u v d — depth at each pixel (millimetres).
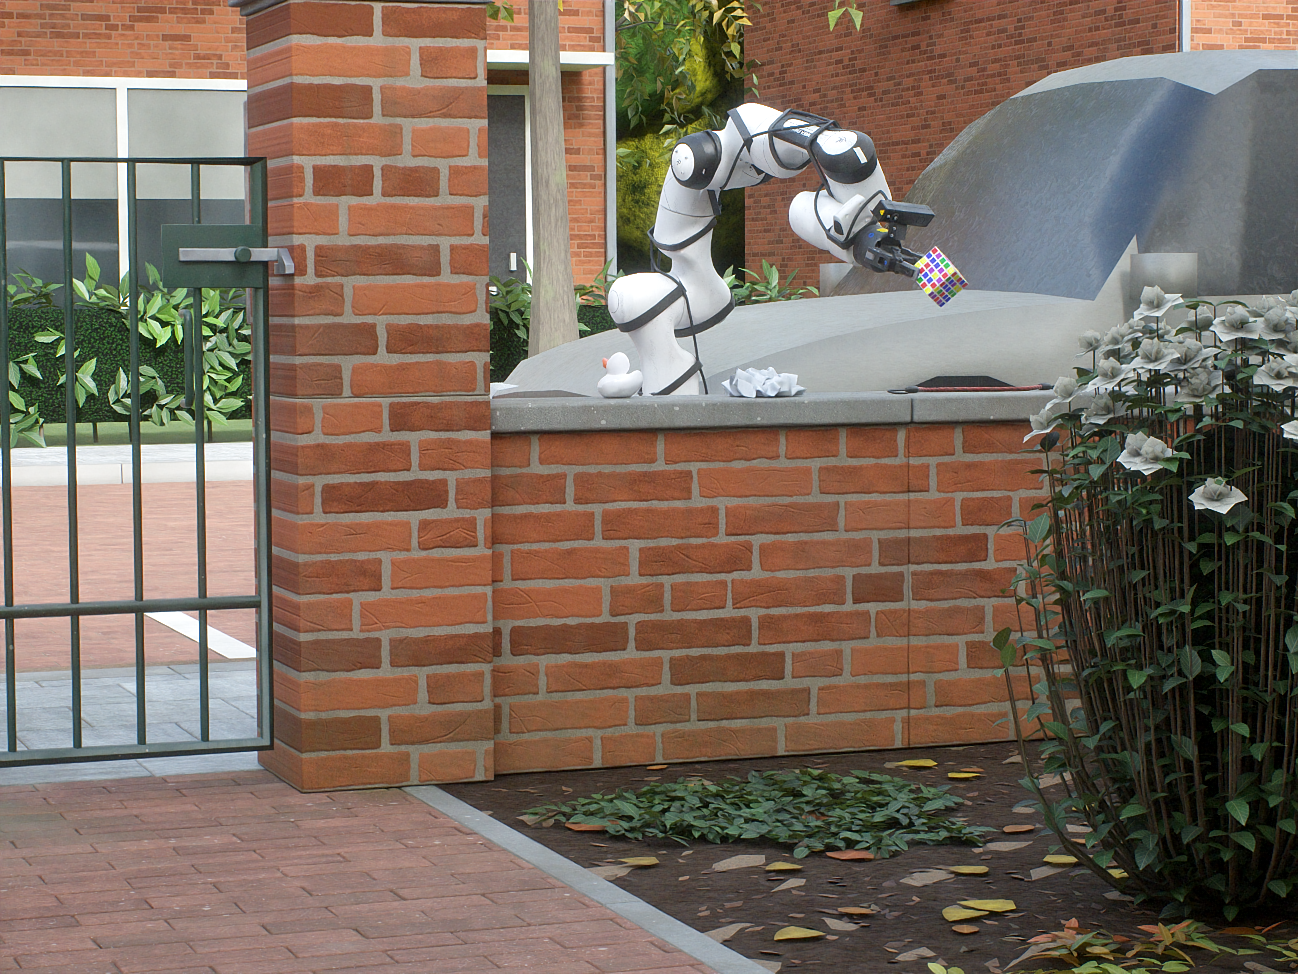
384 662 4706
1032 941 3573
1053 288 7520
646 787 4616
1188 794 3670
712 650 4961
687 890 3908
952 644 5116
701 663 4955
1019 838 4269
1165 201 7419
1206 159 7482
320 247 4630
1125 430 3659
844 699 5051
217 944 3588
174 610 4663
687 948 3548
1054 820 3760
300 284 4622
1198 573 3644
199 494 4667
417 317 4691
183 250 4610
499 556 4820
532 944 3579
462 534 4739
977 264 8002
